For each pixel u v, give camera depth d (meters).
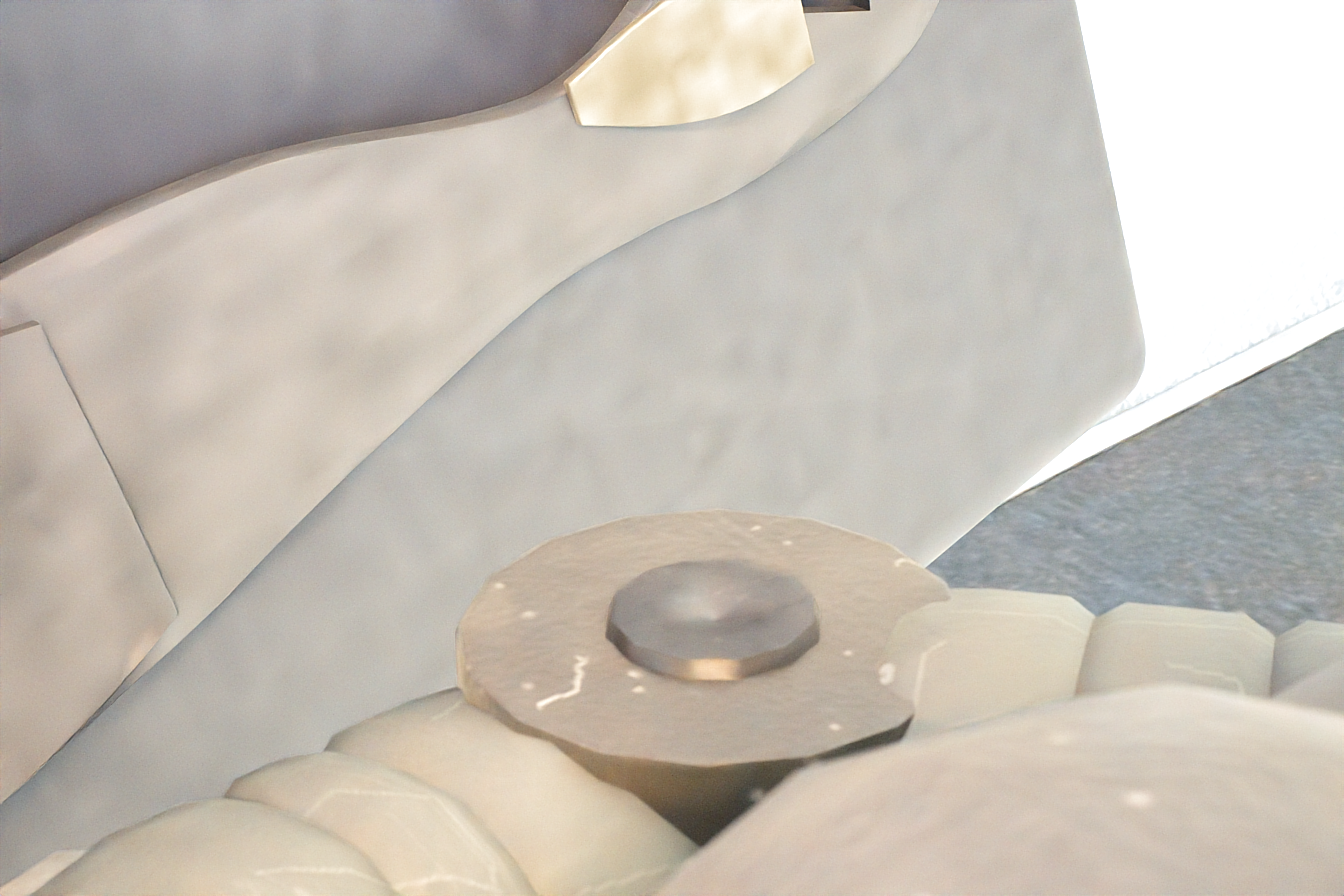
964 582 0.295
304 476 0.117
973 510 0.149
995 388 0.147
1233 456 0.313
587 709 0.080
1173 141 0.315
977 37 0.138
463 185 0.116
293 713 0.125
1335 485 0.307
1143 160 0.312
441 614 0.128
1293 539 0.298
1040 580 0.294
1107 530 0.302
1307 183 0.333
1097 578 0.294
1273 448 0.314
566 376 0.128
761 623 0.083
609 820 0.077
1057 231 0.146
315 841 0.075
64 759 0.118
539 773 0.078
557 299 0.127
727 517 0.089
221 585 0.116
